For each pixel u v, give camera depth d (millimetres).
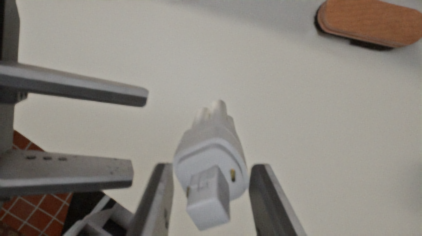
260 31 328
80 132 331
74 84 88
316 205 357
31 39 316
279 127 343
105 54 322
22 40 316
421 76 344
